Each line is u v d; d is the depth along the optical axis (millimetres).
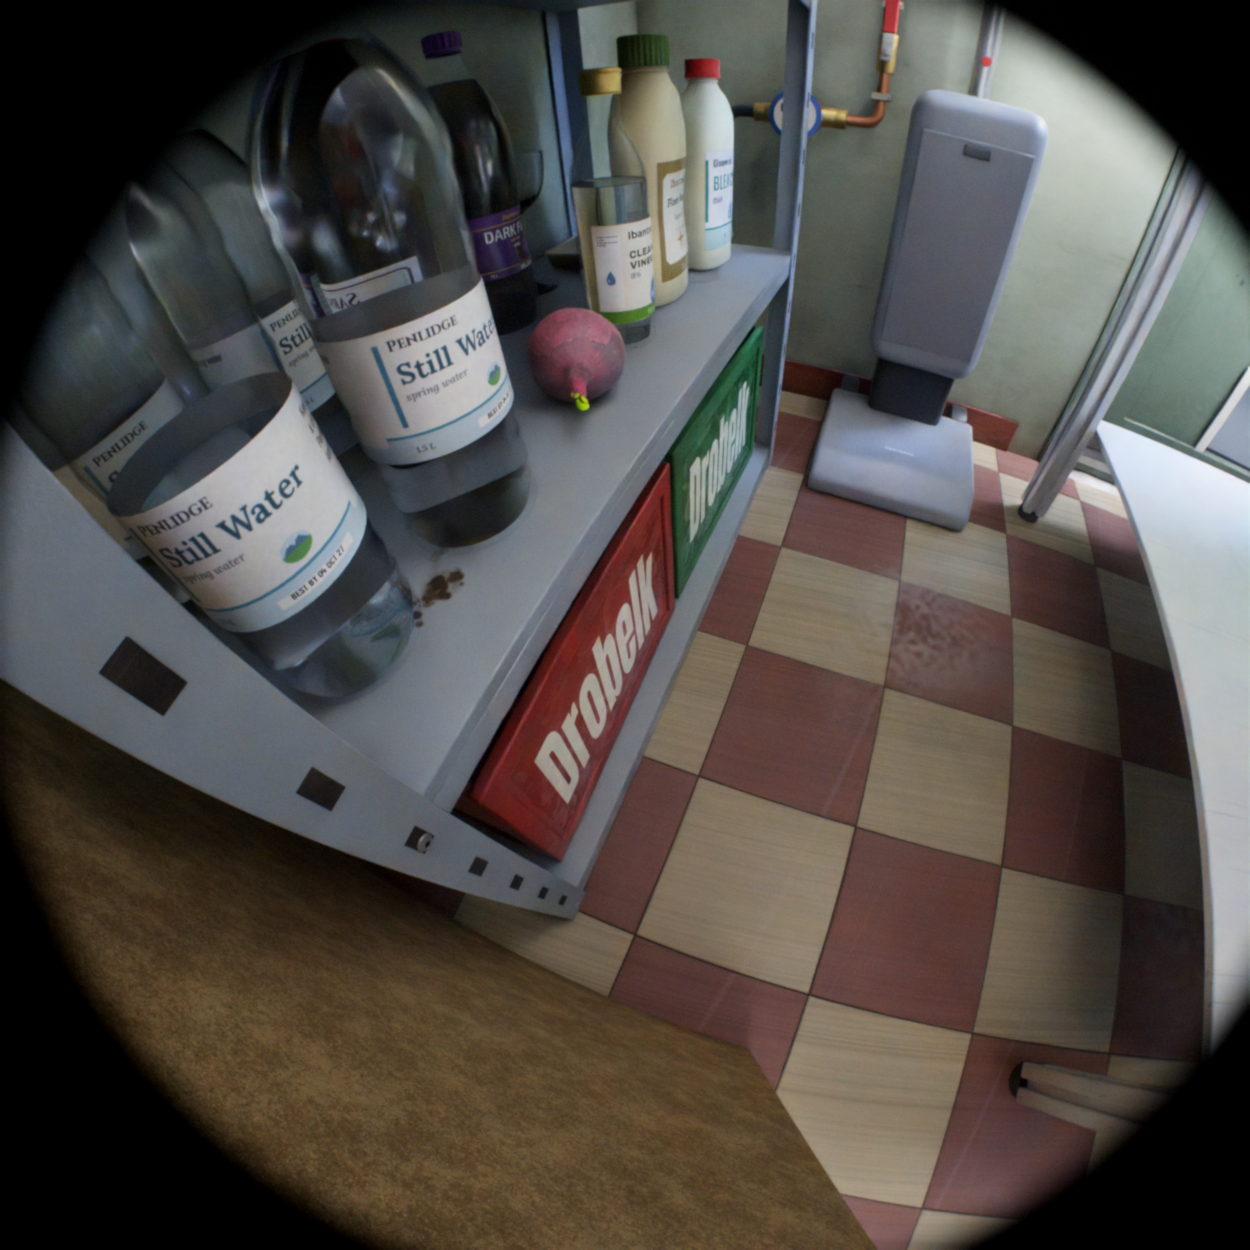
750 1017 447
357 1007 161
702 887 533
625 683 580
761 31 536
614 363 346
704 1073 287
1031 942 460
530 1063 194
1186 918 435
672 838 567
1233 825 303
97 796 165
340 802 152
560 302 515
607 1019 357
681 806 589
